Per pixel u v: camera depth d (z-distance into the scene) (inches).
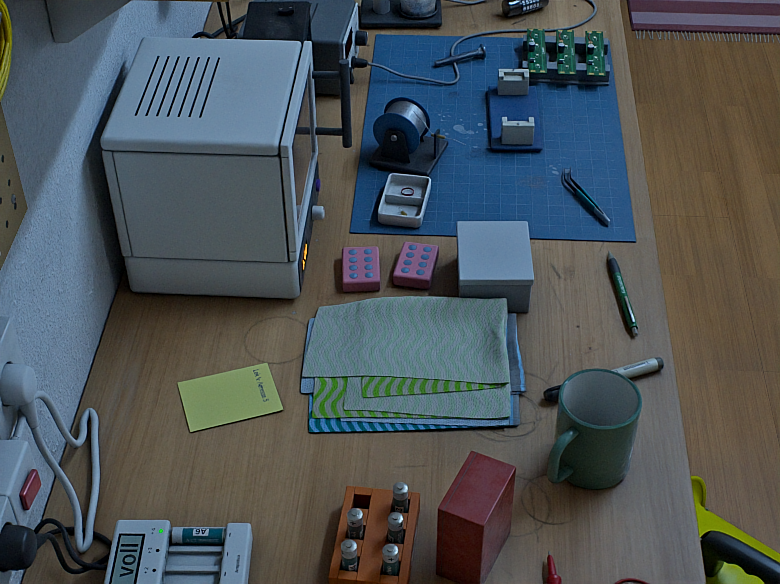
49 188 48.05
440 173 64.11
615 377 48.47
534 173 64.03
